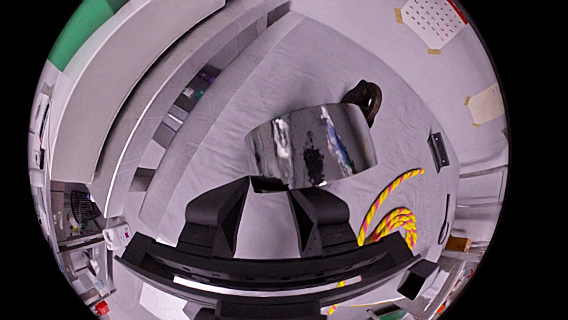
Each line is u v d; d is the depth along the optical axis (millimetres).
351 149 83
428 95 273
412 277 166
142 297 170
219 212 68
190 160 196
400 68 287
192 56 157
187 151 198
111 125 126
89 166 92
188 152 198
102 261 435
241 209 113
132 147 135
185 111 748
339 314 713
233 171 198
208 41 164
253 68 233
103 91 85
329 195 83
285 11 329
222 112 213
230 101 217
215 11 177
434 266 114
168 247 52
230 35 196
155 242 52
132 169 147
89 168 92
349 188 206
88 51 51
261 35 253
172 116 742
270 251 180
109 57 69
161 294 193
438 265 106
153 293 187
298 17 280
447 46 100
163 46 135
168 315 169
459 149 268
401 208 199
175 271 55
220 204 73
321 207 69
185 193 186
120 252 667
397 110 248
